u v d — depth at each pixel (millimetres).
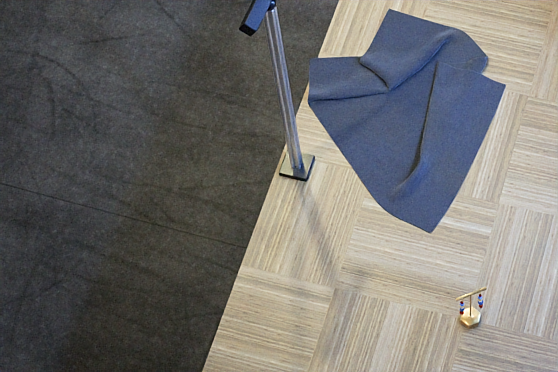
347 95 3142
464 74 3163
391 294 2897
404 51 3213
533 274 2912
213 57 4260
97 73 4241
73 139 4118
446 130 3087
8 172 4064
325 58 3209
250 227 3949
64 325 3800
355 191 3028
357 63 3199
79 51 4286
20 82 4232
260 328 2863
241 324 2869
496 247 2947
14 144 4114
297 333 2855
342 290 2904
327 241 2966
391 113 3126
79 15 4359
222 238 3933
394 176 3041
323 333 2854
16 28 4340
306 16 4331
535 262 2926
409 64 3177
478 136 3089
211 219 3966
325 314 2877
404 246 2955
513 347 2826
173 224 3960
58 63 4265
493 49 3213
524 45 3217
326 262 2940
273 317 2876
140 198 4007
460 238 2961
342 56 3214
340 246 2959
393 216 2993
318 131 3110
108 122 4147
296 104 4163
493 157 3063
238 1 4369
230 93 4189
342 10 3283
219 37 4299
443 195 3013
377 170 3050
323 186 3036
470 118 3114
